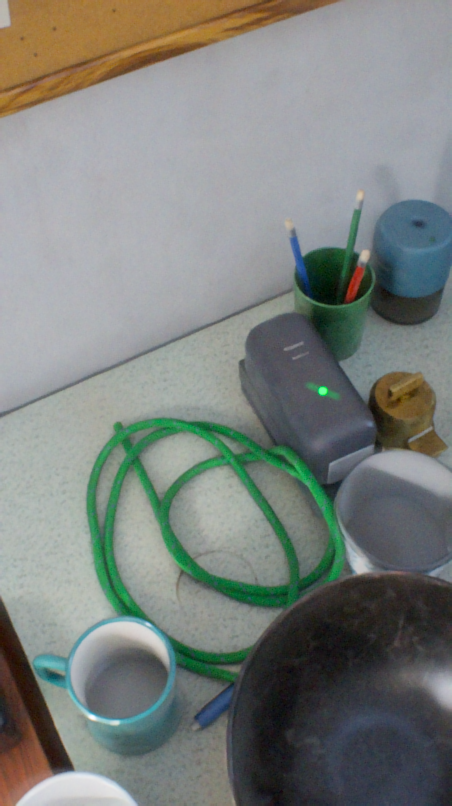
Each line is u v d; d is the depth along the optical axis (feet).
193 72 2.541
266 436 3.070
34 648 2.685
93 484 2.954
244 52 2.574
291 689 2.477
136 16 2.272
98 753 2.513
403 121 3.105
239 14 2.398
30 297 2.871
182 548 2.818
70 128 2.481
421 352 3.245
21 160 2.480
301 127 2.897
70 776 2.225
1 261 2.707
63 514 2.929
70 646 2.686
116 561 2.833
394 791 2.416
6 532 2.898
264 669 2.379
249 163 2.904
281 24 2.563
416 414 2.881
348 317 3.019
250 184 2.976
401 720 2.512
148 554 2.844
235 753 2.217
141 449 3.002
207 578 2.730
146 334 3.278
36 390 3.211
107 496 2.960
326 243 3.394
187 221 2.961
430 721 2.497
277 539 2.860
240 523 2.894
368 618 2.490
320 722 2.507
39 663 2.406
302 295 2.995
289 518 2.899
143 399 3.166
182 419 3.116
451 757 2.444
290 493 2.948
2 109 2.264
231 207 3.012
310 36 2.644
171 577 2.799
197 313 3.330
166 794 2.448
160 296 3.165
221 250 3.143
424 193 3.457
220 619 2.720
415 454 2.732
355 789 2.426
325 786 2.431
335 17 2.636
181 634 2.698
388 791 2.417
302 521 2.892
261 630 2.698
